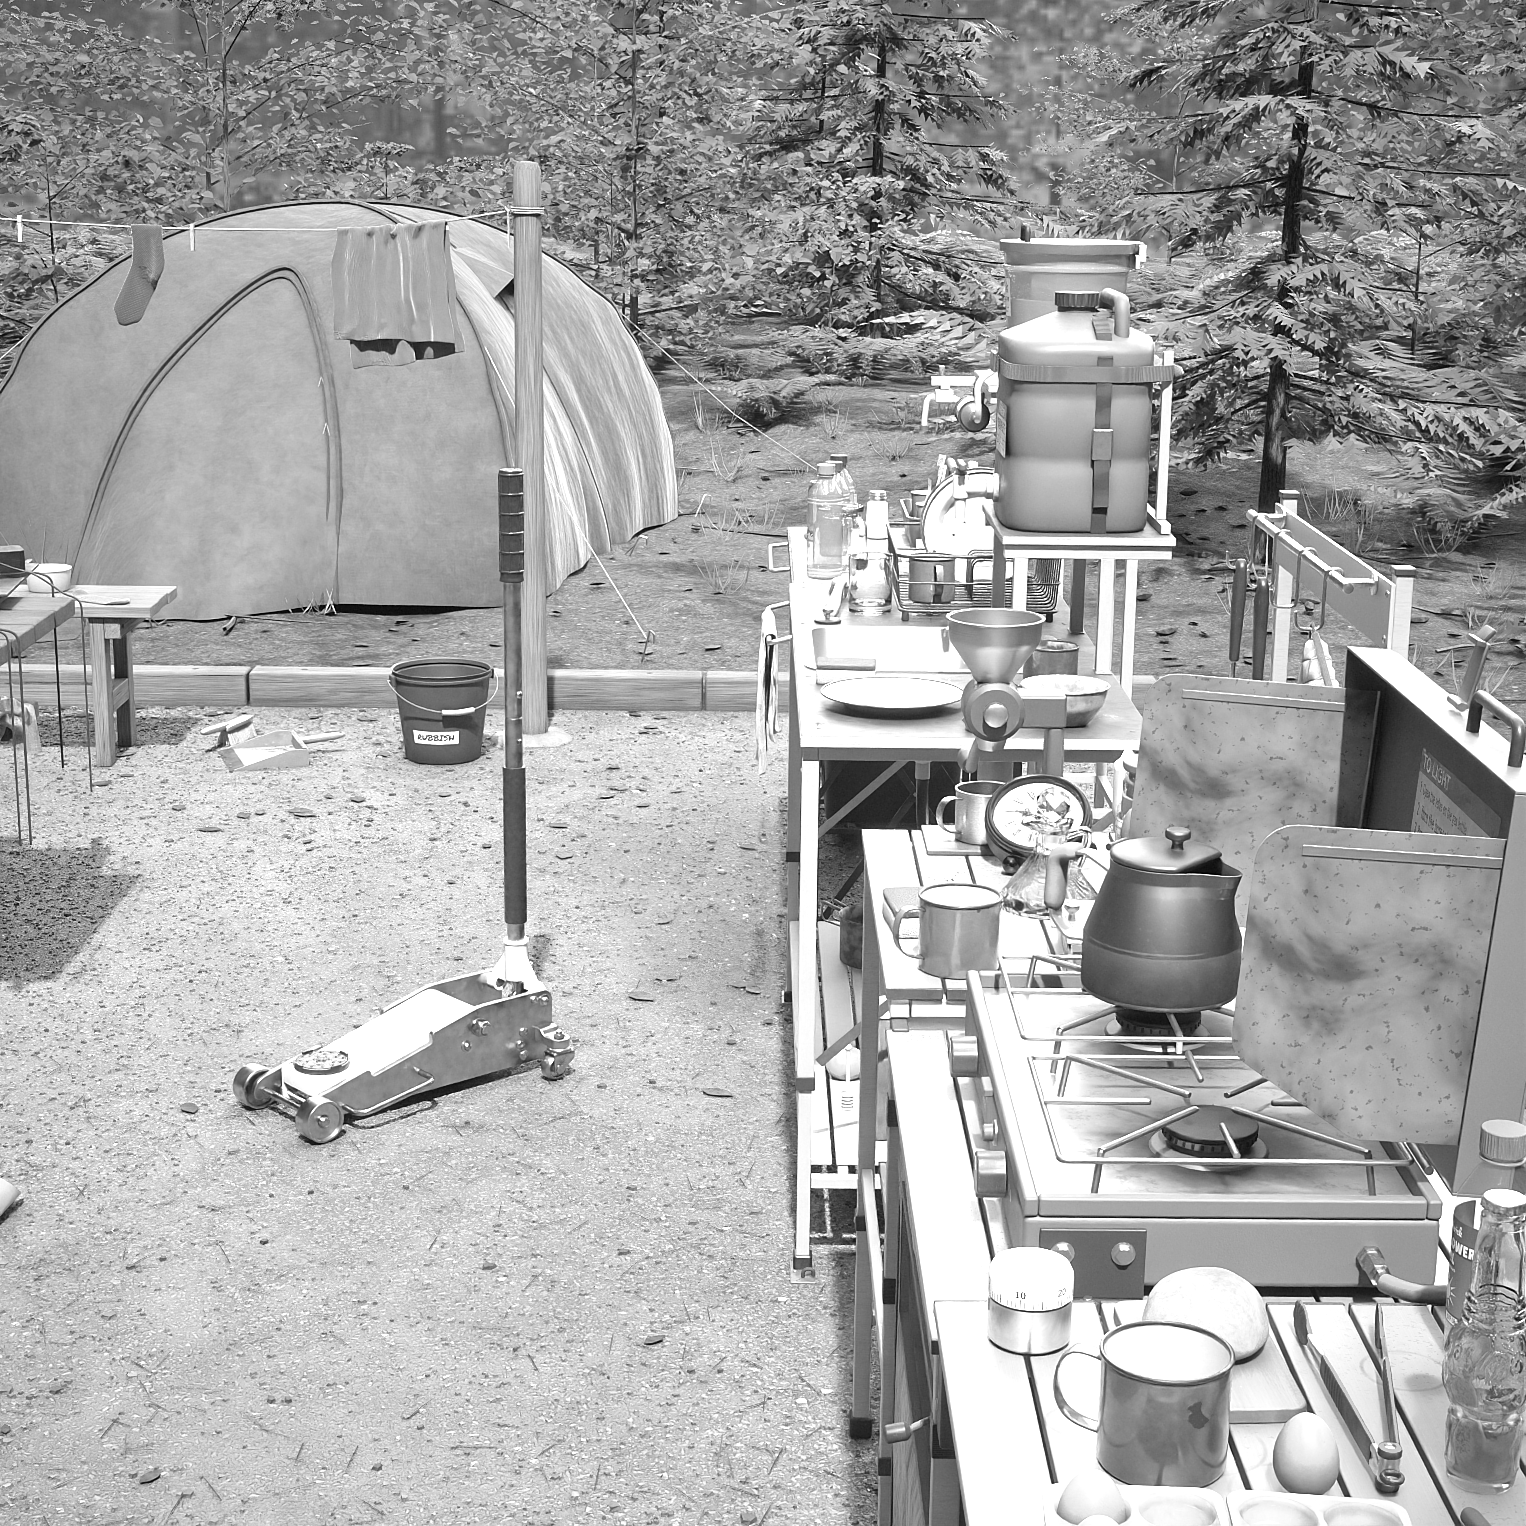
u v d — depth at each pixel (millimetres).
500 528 4524
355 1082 4426
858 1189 3305
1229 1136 2030
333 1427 3401
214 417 9217
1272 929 1929
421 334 7039
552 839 6260
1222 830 2484
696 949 5424
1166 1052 2342
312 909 5673
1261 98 8891
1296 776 2469
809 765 3696
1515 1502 1633
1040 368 4033
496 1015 4613
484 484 9042
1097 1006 2465
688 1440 3378
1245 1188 2039
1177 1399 1623
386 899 5754
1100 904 2347
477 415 9091
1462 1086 1966
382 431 9104
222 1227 4019
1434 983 1944
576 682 7655
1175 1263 1993
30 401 9419
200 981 5184
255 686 7656
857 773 6177
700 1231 4025
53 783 6743
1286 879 1919
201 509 8972
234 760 6991
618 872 5985
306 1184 4188
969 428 5115
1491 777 2103
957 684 4027
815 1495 3244
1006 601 4642
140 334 9454
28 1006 5023
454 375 9141
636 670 7733
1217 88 9671
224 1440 3364
